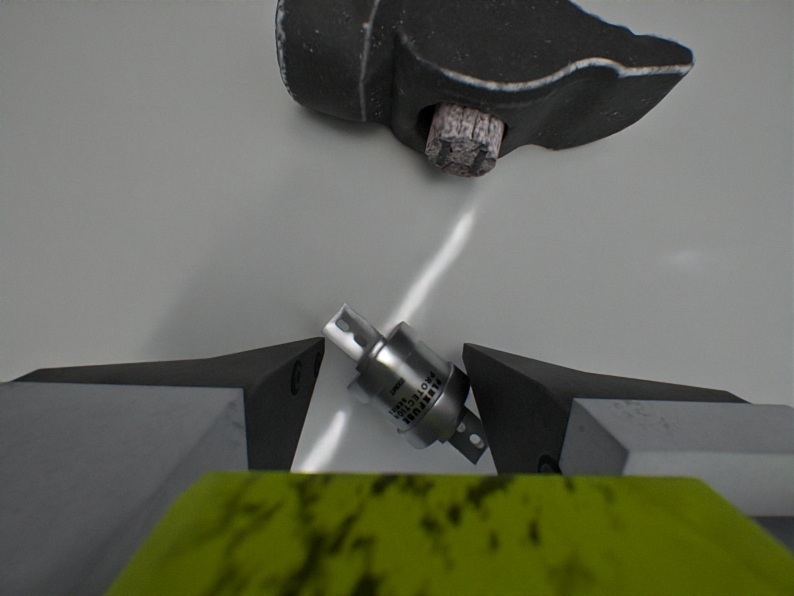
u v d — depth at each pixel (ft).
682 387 0.192
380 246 0.389
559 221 0.411
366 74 0.304
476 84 0.278
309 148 0.399
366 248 0.388
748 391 0.400
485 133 0.308
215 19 0.412
